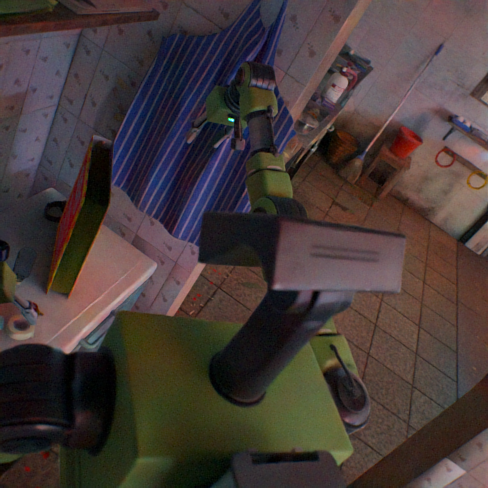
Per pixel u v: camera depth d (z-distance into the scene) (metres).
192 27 1.273
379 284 0.540
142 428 0.524
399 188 4.873
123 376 0.565
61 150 1.577
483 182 4.585
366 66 4.237
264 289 2.868
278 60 1.233
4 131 1.363
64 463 0.695
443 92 4.397
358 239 0.516
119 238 1.501
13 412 0.527
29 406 0.533
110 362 0.606
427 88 4.428
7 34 0.810
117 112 1.450
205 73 1.270
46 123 1.522
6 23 0.803
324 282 0.492
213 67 1.259
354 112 4.728
